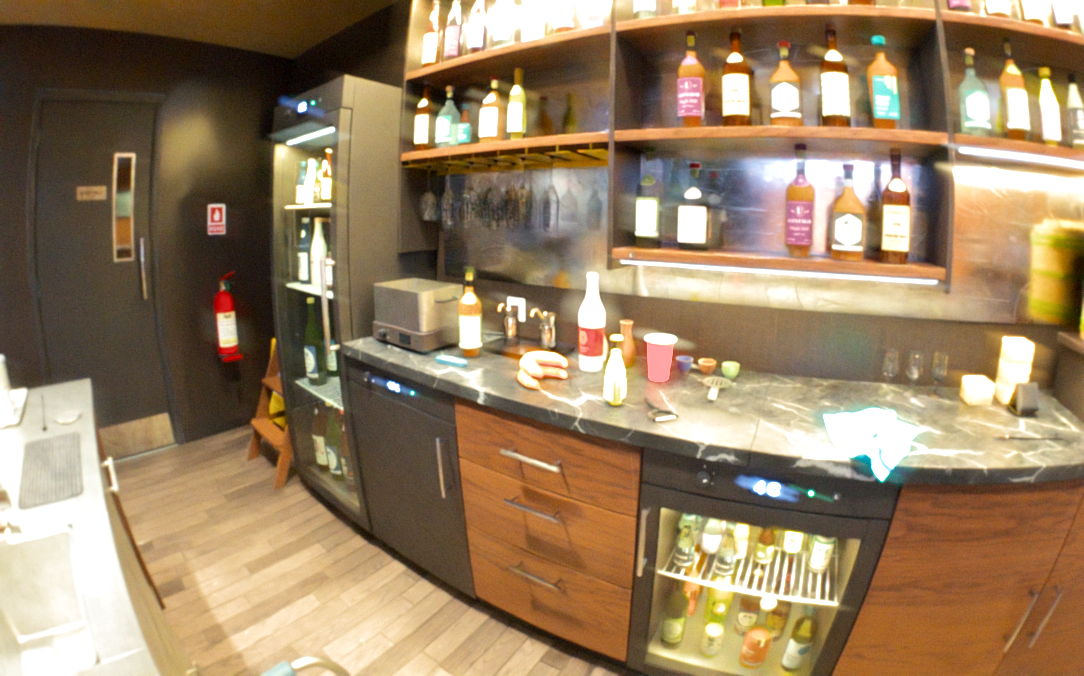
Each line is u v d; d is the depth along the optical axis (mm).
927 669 653
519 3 1687
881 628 731
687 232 1262
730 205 1378
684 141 1254
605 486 1049
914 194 1115
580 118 1594
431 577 1508
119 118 1511
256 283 2552
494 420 1194
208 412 2151
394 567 1522
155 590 788
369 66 2188
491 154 1601
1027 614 502
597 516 1066
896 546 731
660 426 1006
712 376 1341
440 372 1308
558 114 1634
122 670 138
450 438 1286
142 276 1730
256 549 1365
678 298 1474
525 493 1166
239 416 2377
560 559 1132
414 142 1775
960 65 1002
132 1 1192
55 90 1023
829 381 1245
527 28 1425
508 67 1615
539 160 1580
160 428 1801
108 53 1333
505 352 1502
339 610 1205
